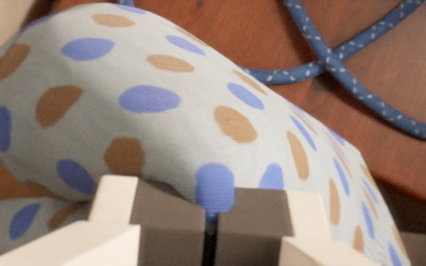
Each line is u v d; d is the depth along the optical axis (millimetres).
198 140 132
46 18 178
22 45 169
